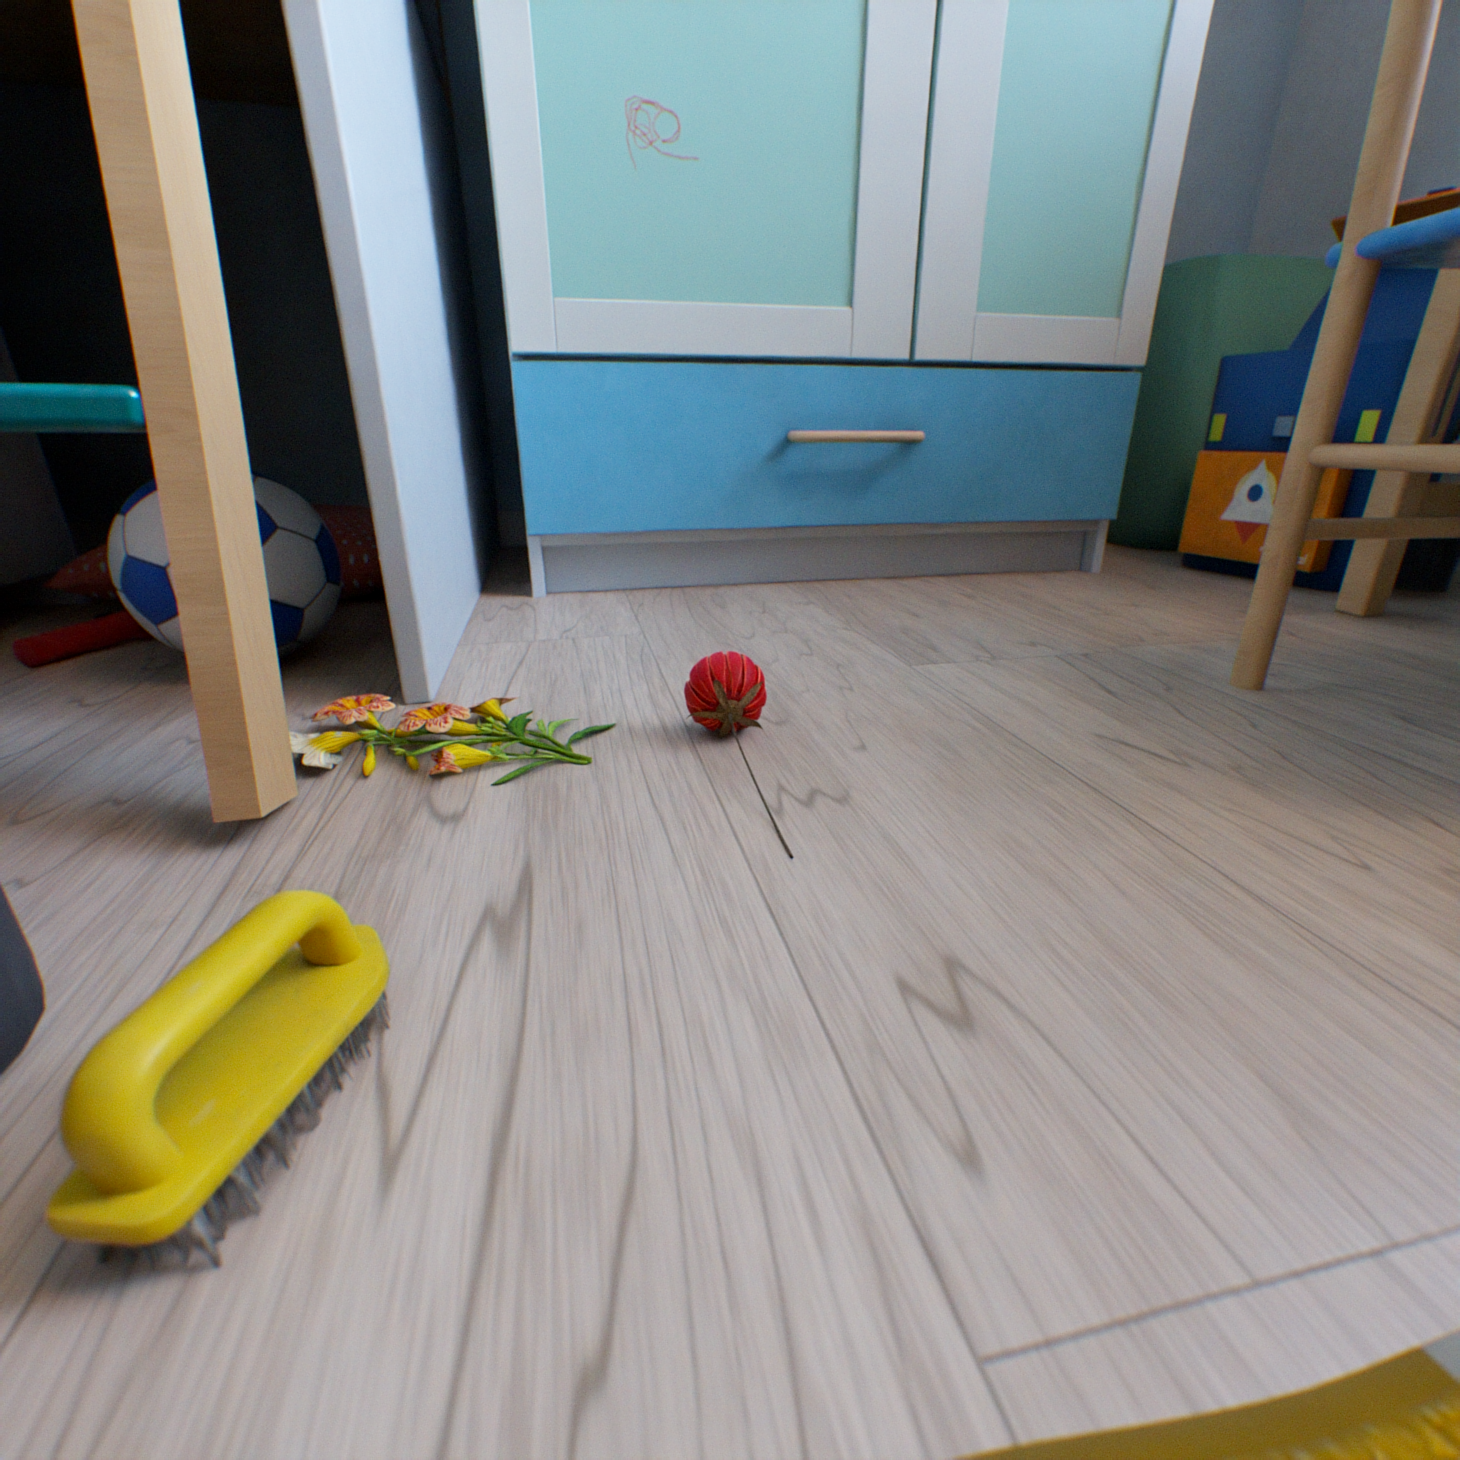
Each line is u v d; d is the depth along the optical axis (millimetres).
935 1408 181
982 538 1221
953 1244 218
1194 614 974
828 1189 234
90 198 1217
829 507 1095
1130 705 649
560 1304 202
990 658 782
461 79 1268
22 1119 257
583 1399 182
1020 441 1123
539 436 974
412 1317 199
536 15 819
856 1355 191
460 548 911
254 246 1286
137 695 675
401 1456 172
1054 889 388
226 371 423
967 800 482
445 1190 233
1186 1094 267
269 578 680
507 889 388
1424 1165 241
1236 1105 263
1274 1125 255
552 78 842
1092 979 324
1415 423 877
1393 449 544
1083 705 648
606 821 456
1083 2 933
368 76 598
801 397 1030
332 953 284
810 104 907
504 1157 244
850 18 885
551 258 904
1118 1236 220
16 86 1153
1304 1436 168
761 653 799
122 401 373
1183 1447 166
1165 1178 237
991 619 944
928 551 1208
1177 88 989
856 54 899
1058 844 430
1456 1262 214
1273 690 687
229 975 228
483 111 1289
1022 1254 215
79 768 527
